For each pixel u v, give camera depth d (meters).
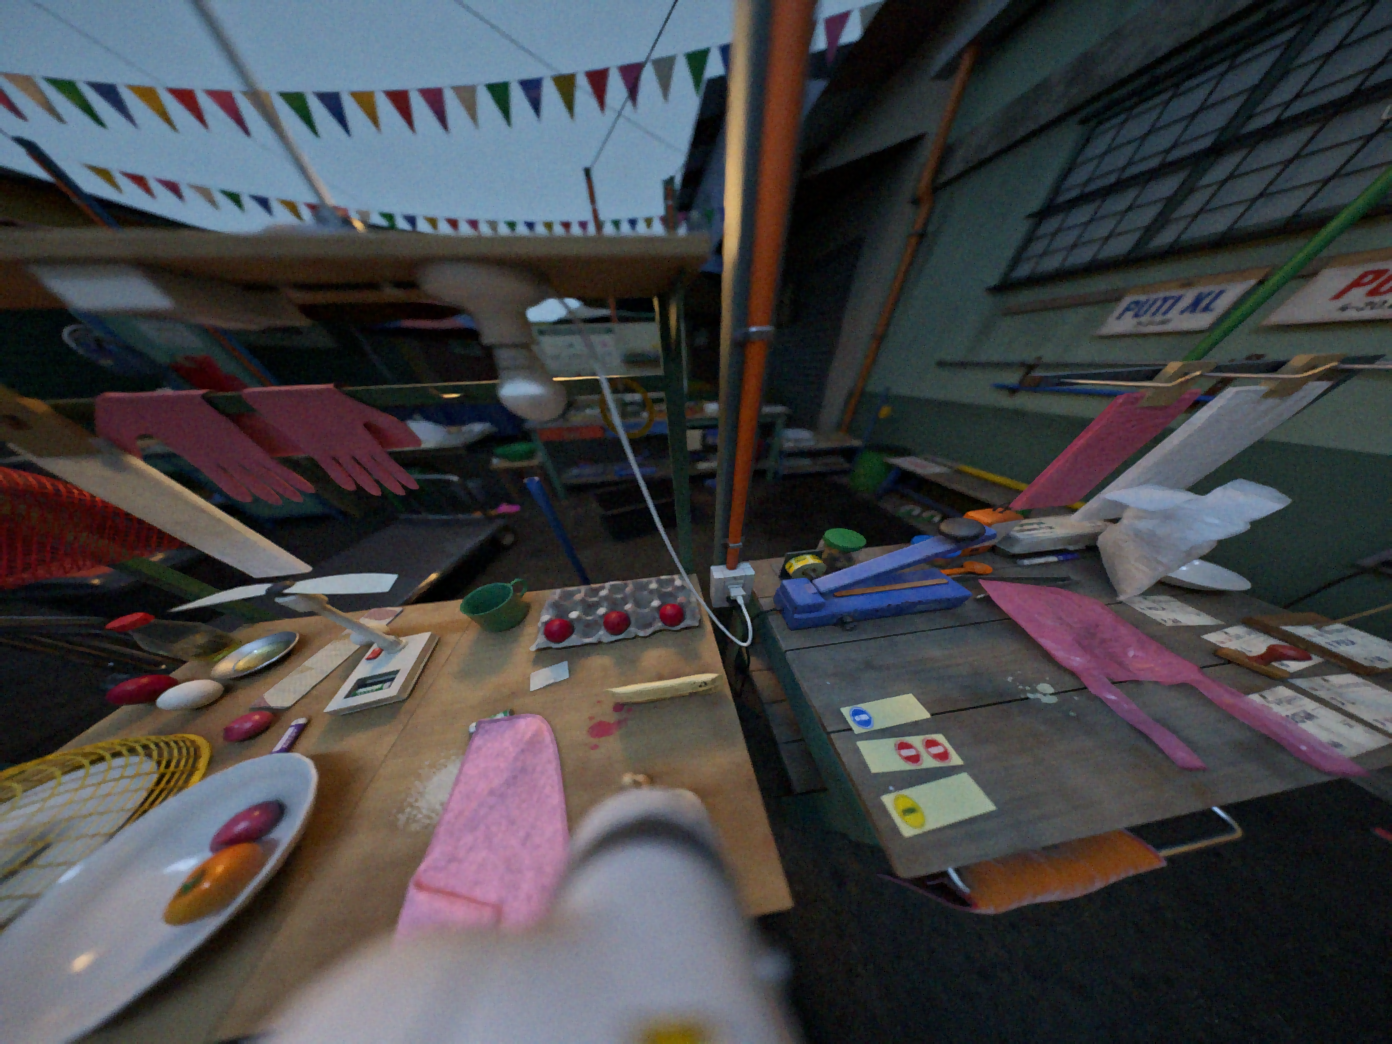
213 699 0.412
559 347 1.958
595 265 0.196
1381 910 0.560
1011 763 0.324
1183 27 0.920
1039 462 1.461
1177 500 0.463
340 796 0.320
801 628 0.494
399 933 0.234
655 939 0.072
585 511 2.188
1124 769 0.316
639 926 0.075
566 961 0.067
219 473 0.341
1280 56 0.797
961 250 1.648
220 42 0.146
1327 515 0.851
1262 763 0.317
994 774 0.317
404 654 0.450
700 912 0.081
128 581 1.055
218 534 0.377
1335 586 0.855
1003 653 0.441
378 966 0.065
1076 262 1.228
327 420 0.320
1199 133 0.935
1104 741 0.339
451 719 0.386
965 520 0.400
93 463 0.302
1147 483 0.512
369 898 0.257
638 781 0.292
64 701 1.020
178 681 0.432
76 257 0.154
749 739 0.846
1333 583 0.799
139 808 0.295
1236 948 0.530
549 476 2.903
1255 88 0.832
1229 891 0.585
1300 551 0.894
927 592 0.493
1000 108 1.398
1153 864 0.291
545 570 1.576
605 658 0.457
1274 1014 0.477
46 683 1.084
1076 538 0.612
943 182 1.647
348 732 0.376
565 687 0.418
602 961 0.067
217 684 0.417
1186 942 0.537
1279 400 0.420
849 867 0.629
